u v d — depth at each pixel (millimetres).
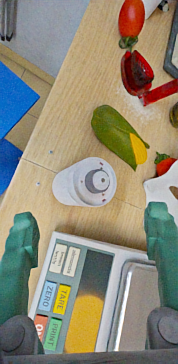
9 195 267
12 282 97
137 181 383
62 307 240
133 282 247
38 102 1224
